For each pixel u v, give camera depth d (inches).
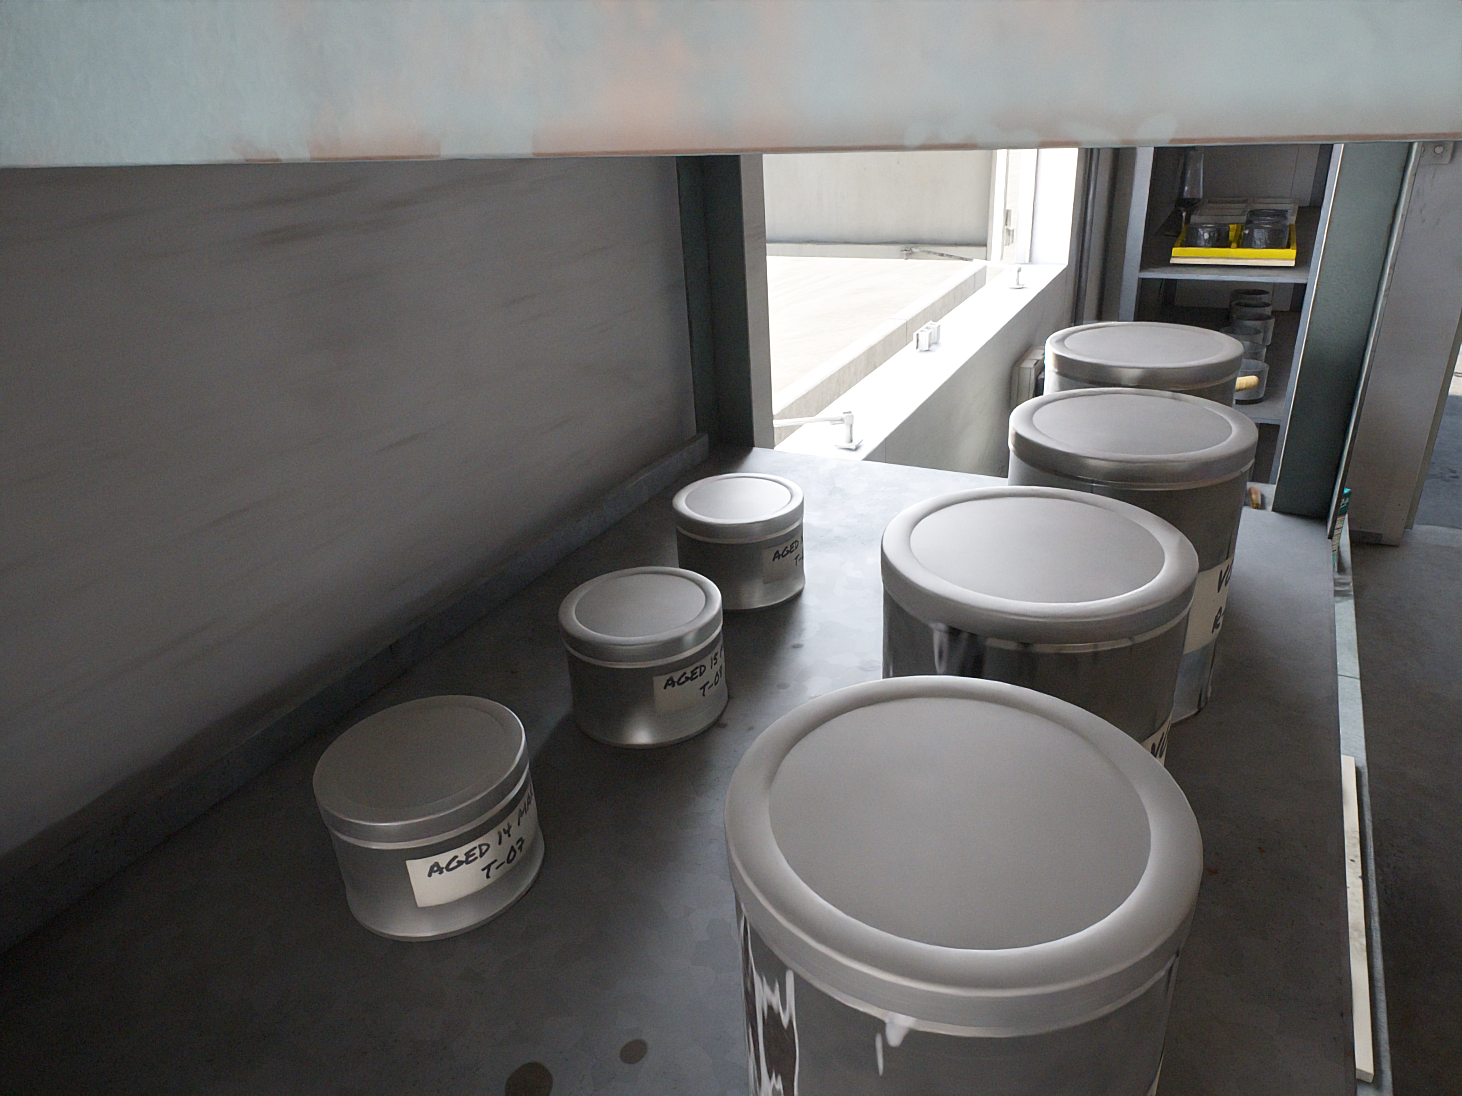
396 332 20.60
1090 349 21.49
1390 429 135.61
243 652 18.51
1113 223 104.28
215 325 17.00
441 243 21.33
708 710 18.37
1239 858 14.82
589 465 27.51
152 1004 13.50
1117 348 21.44
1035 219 87.65
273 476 18.50
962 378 61.79
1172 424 16.98
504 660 21.05
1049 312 83.82
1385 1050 35.29
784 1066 8.44
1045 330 83.48
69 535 15.39
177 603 17.18
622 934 14.15
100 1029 13.18
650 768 17.50
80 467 15.38
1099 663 11.66
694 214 29.03
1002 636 11.64
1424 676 112.41
